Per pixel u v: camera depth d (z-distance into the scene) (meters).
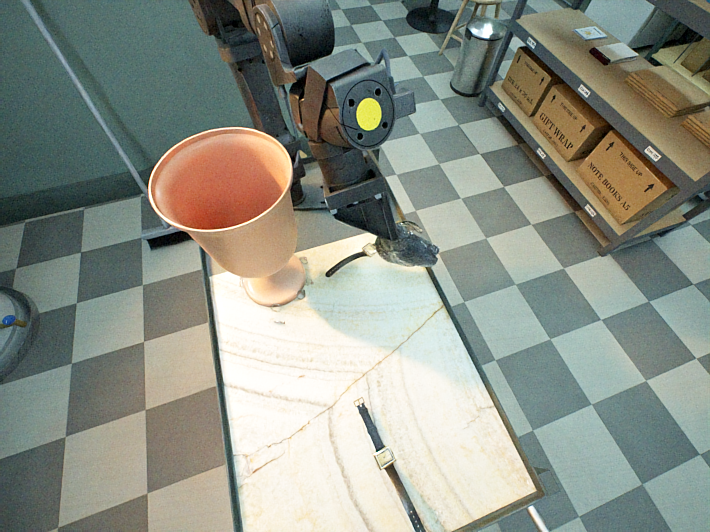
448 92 2.391
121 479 1.195
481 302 1.575
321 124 0.298
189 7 1.226
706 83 2.255
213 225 0.498
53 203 1.719
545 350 1.467
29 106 1.326
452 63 2.579
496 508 0.469
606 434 1.306
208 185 0.457
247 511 0.460
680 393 1.390
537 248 1.737
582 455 1.268
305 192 0.738
